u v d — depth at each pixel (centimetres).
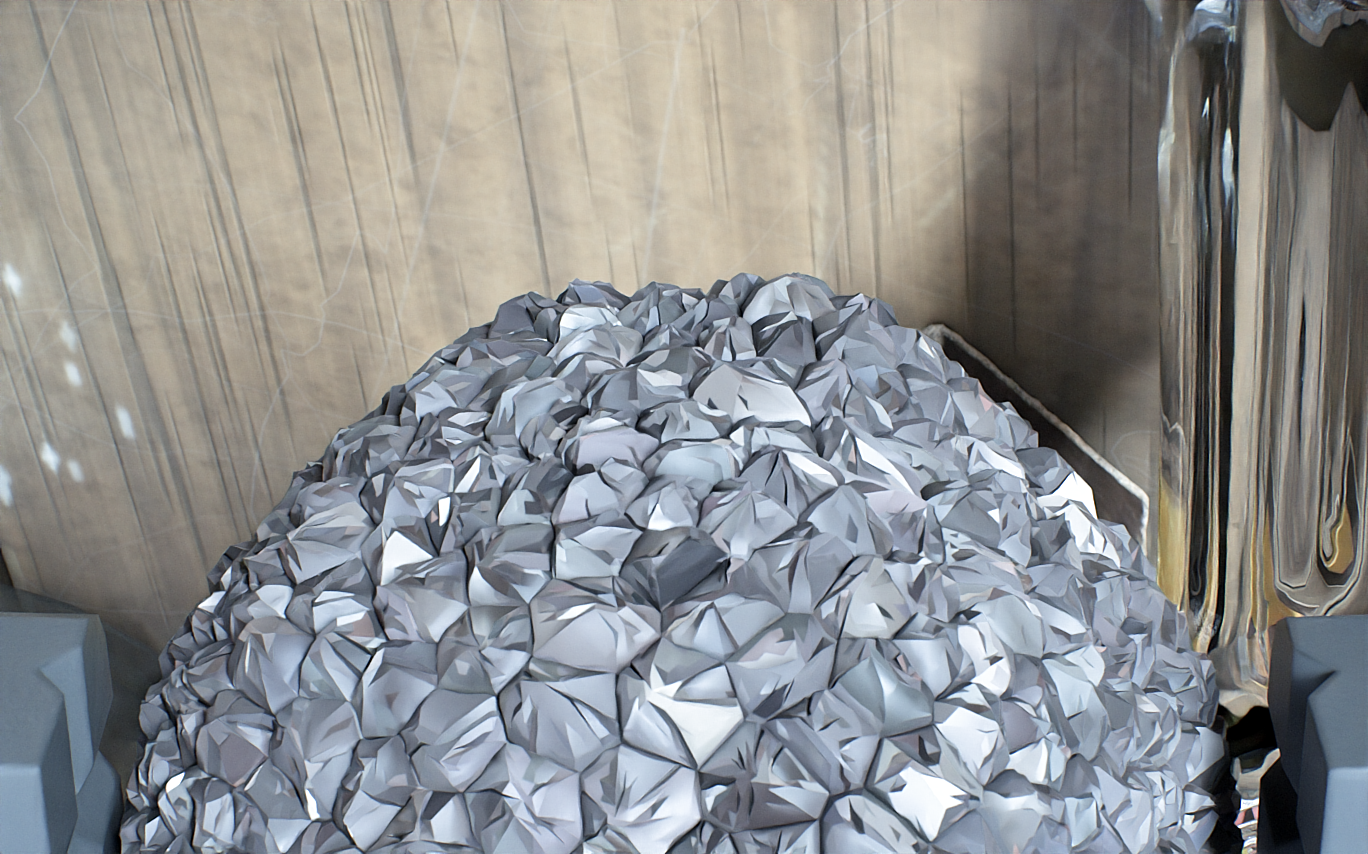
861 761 14.6
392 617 15.4
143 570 39.9
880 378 16.8
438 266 35.3
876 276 34.3
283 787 15.4
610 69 32.8
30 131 34.7
